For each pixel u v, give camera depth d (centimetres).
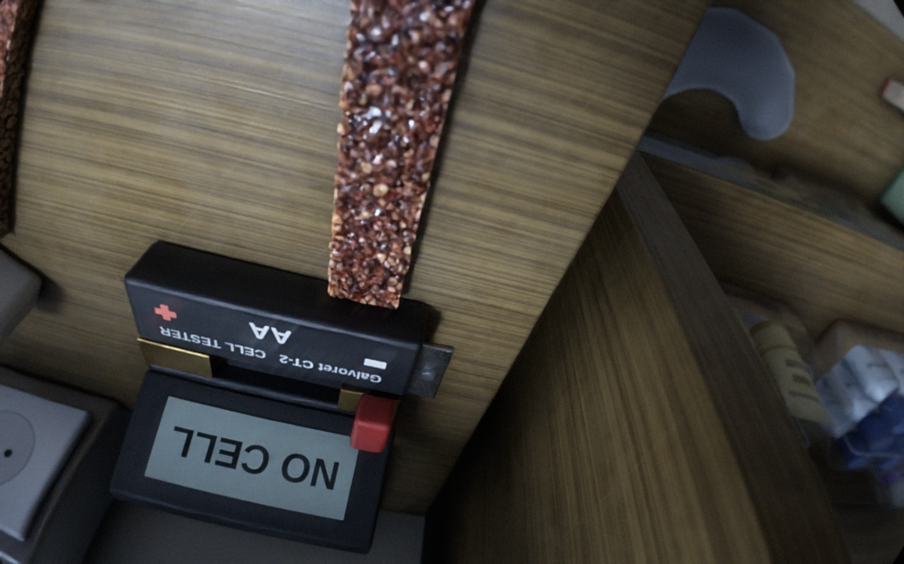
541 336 25.0
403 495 32.3
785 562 8.3
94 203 17.1
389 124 13.3
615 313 17.6
